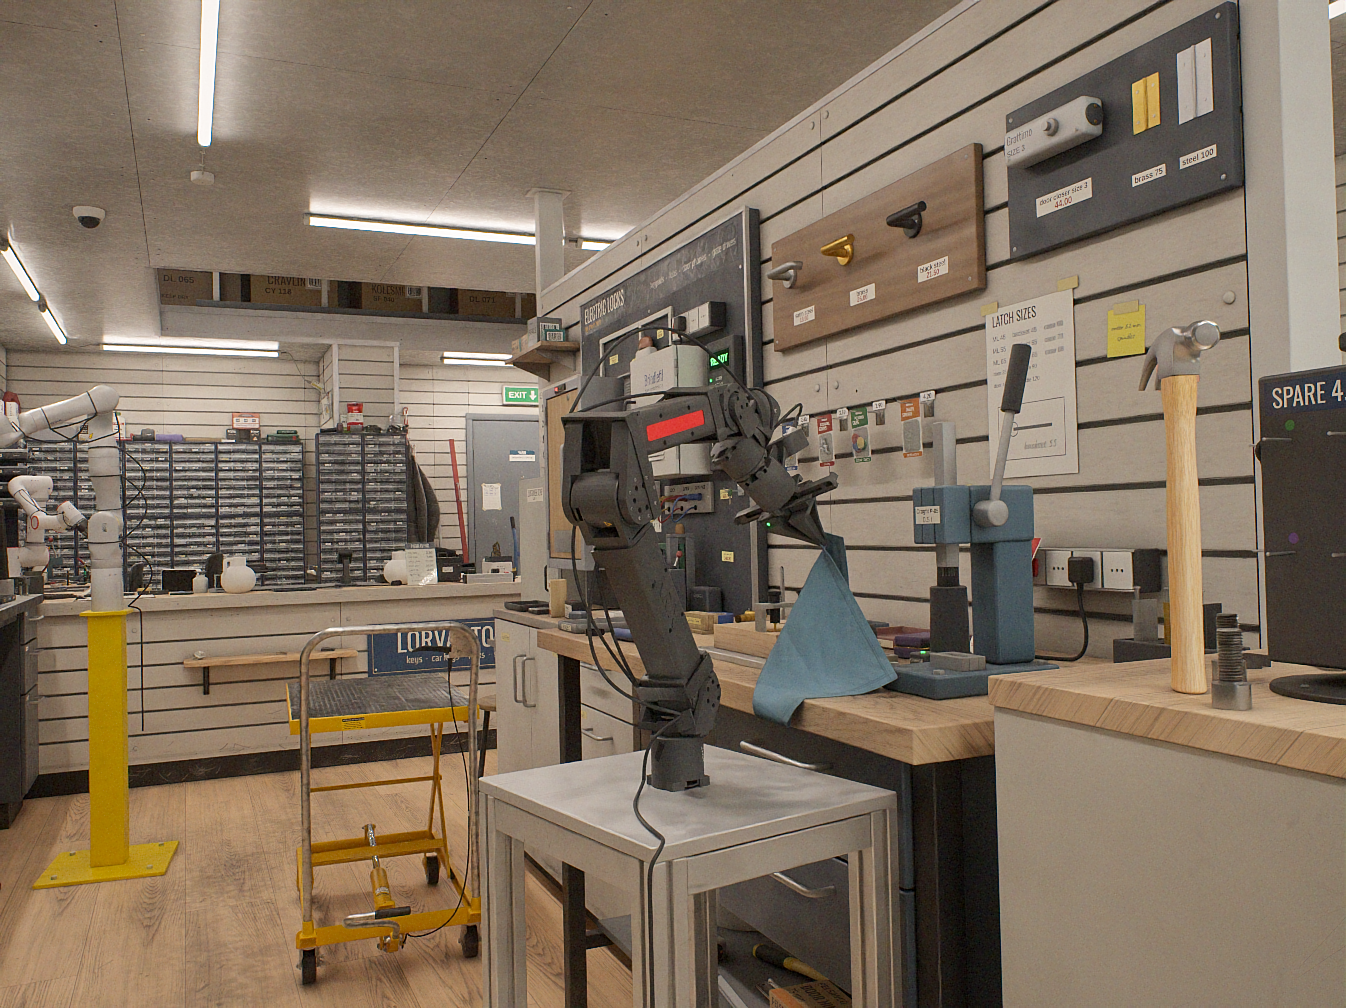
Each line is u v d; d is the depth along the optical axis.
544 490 4.022
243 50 3.069
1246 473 1.478
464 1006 2.495
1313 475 0.951
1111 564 1.632
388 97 3.426
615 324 3.511
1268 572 0.992
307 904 2.568
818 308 2.427
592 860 1.107
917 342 2.154
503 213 4.712
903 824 1.239
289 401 8.537
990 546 1.435
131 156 3.900
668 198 4.553
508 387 9.212
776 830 1.103
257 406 8.439
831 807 1.148
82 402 3.591
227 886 3.390
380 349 7.979
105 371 8.018
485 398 9.177
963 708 1.284
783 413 2.619
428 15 2.887
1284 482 0.976
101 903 3.259
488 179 4.250
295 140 3.780
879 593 2.266
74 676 4.675
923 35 2.104
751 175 2.750
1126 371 1.664
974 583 1.465
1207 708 0.909
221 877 3.480
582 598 1.295
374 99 3.439
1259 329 1.458
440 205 4.575
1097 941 1.002
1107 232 1.695
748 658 1.716
